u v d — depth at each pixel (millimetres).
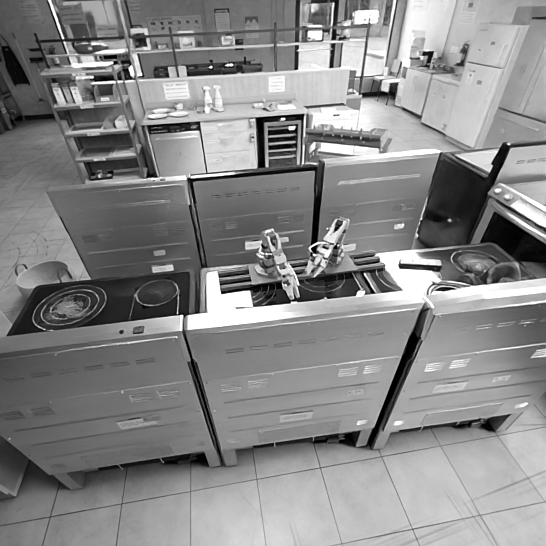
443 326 1144
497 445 1837
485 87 4841
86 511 1655
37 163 5595
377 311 1094
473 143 5211
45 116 7997
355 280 1594
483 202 2510
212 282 1616
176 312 1463
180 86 4390
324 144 4553
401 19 7844
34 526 1613
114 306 1506
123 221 2089
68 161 5623
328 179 2114
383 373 1344
